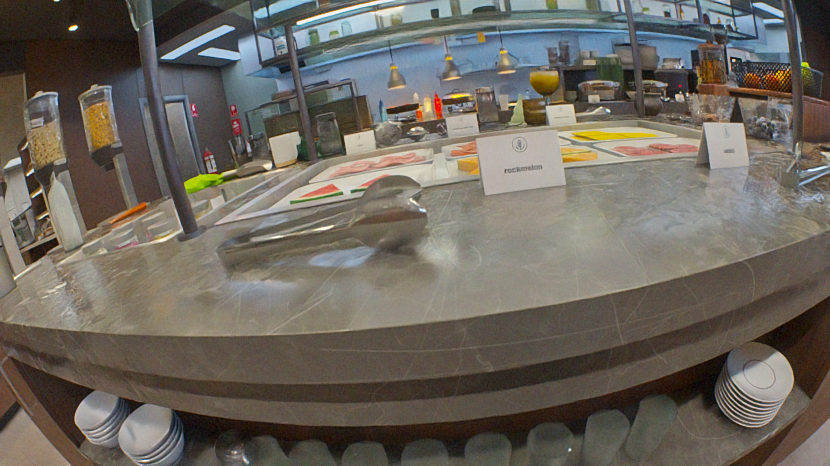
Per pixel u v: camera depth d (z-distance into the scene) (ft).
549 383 0.657
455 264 0.694
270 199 1.950
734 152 0.975
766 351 1.160
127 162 10.029
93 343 0.653
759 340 1.369
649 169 1.115
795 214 0.520
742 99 2.112
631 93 7.058
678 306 0.496
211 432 1.845
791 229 0.470
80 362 0.821
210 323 0.621
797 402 0.903
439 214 1.014
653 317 0.506
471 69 15.440
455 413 0.703
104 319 0.699
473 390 0.670
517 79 16.318
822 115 1.216
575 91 8.929
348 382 0.591
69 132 7.042
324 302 0.639
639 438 1.323
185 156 14.593
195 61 13.756
